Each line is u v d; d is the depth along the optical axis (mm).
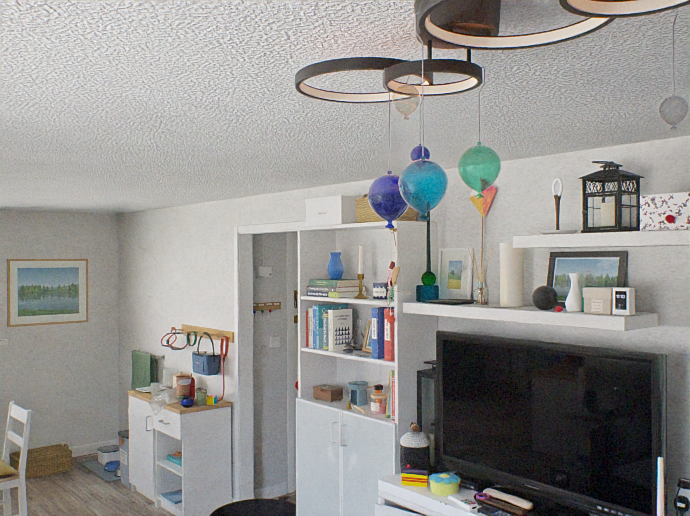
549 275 2854
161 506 5011
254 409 5111
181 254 5548
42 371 6129
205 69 1564
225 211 4998
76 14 1209
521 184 3006
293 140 2509
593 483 2535
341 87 1734
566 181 2834
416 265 3293
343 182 3905
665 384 2351
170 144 2584
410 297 3266
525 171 2989
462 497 2825
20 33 1309
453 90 1335
